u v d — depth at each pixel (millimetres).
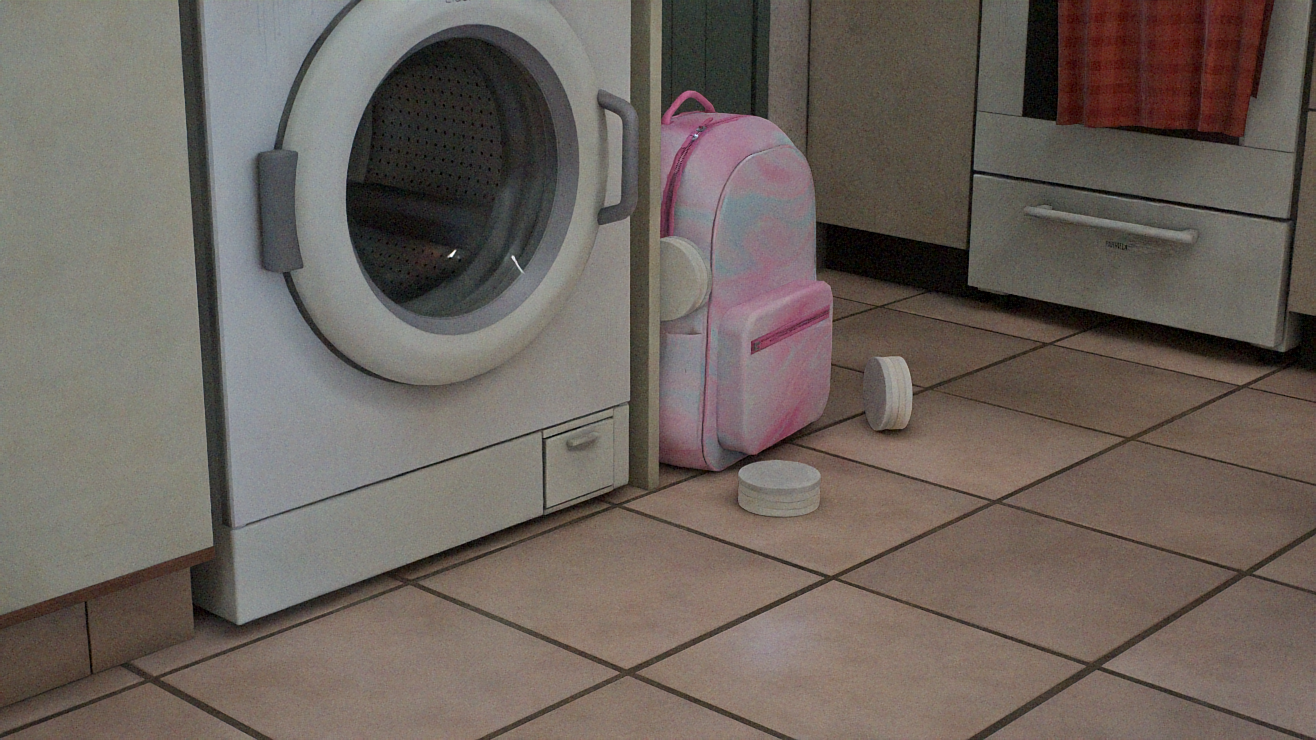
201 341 1948
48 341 1769
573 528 2329
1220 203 2949
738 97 3329
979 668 1965
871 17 3327
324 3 1932
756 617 2082
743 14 3295
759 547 2274
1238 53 2830
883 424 2656
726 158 2439
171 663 1964
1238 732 1835
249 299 1937
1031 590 2157
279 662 1968
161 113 1809
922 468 2543
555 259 2193
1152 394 2861
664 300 2407
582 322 2307
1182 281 3020
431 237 2414
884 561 2236
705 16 3224
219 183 1883
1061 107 3036
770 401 2519
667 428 2466
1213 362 3023
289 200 1912
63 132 1738
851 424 2717
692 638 2032
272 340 1969
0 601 1787
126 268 1815
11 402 1754
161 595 1978
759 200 2489
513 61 2132
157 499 1894
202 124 1867
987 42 3169
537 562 2226
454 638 2026
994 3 3145
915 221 3354
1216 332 2999
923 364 3003
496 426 2234
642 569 2208
